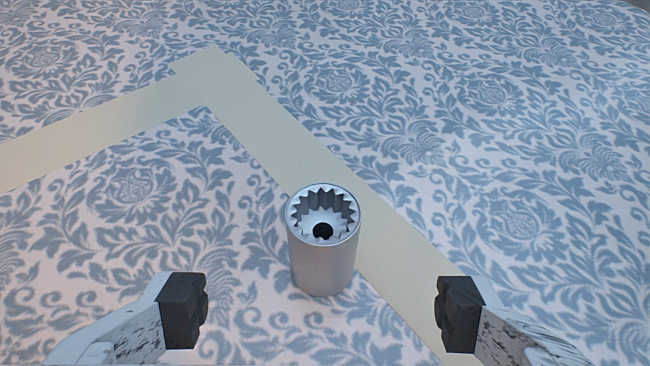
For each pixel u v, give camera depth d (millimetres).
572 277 198
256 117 260
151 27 318
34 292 188
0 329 178
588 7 347
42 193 222
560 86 284
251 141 247
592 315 187
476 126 259
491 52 307
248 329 180
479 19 334
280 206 219
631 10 345
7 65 286
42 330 178
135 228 209
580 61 302
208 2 342
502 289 193
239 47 305
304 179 230
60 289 189
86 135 248
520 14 339
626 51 310
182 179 229
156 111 262
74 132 249
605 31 326
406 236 209
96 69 286
